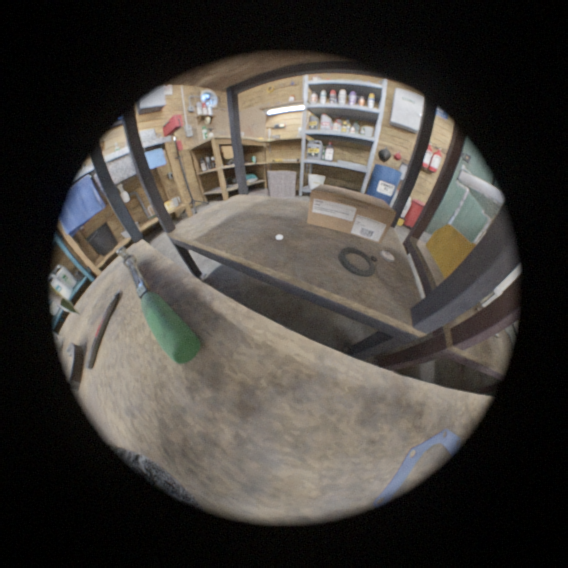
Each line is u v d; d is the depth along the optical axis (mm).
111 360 71
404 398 69
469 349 95
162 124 452
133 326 106
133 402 54
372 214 244
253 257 236
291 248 255
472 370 196
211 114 730
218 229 322
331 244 269
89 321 91
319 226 326
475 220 569
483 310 68
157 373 80
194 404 71
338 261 232
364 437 55
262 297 499
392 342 194
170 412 61
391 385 79
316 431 64
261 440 59
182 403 69
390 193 998
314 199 278
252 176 1670
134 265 158
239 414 71
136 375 72
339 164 1036
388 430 54
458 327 113
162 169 833
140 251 227
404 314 158
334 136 942
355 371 92
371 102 386
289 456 51
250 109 930
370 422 63
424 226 306
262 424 68
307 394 83
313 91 485
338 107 576
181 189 894
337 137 958
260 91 669
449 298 88
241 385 86
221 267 610
